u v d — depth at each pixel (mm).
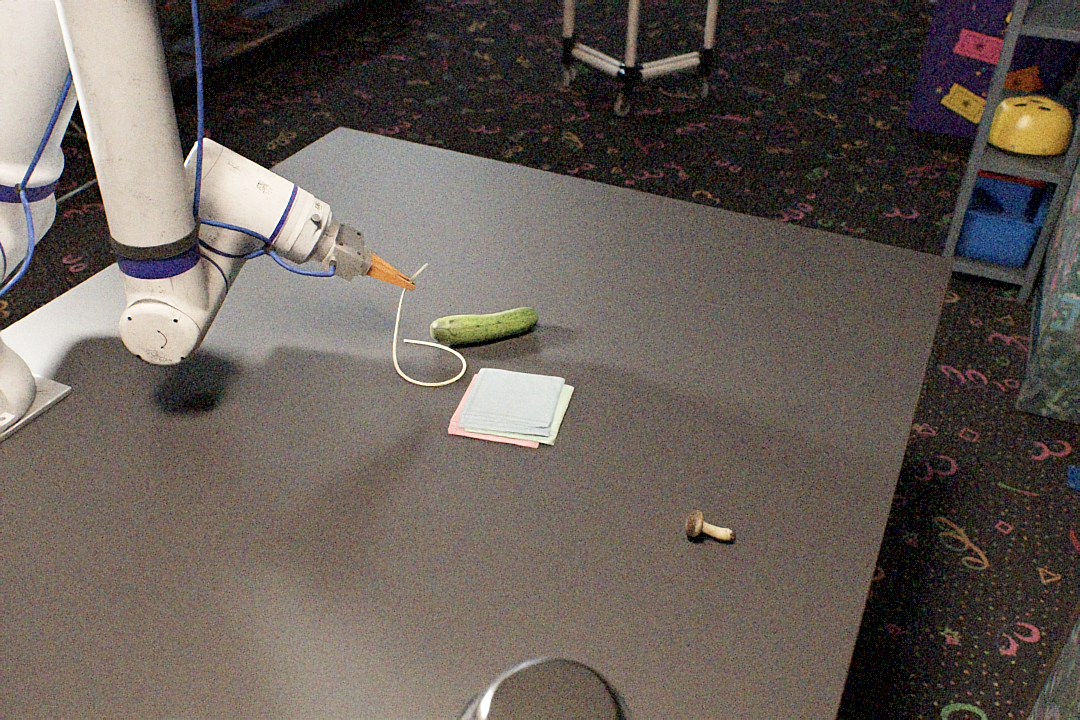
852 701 2060
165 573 1128
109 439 1315
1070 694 1378
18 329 1521
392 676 1020
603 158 4243
